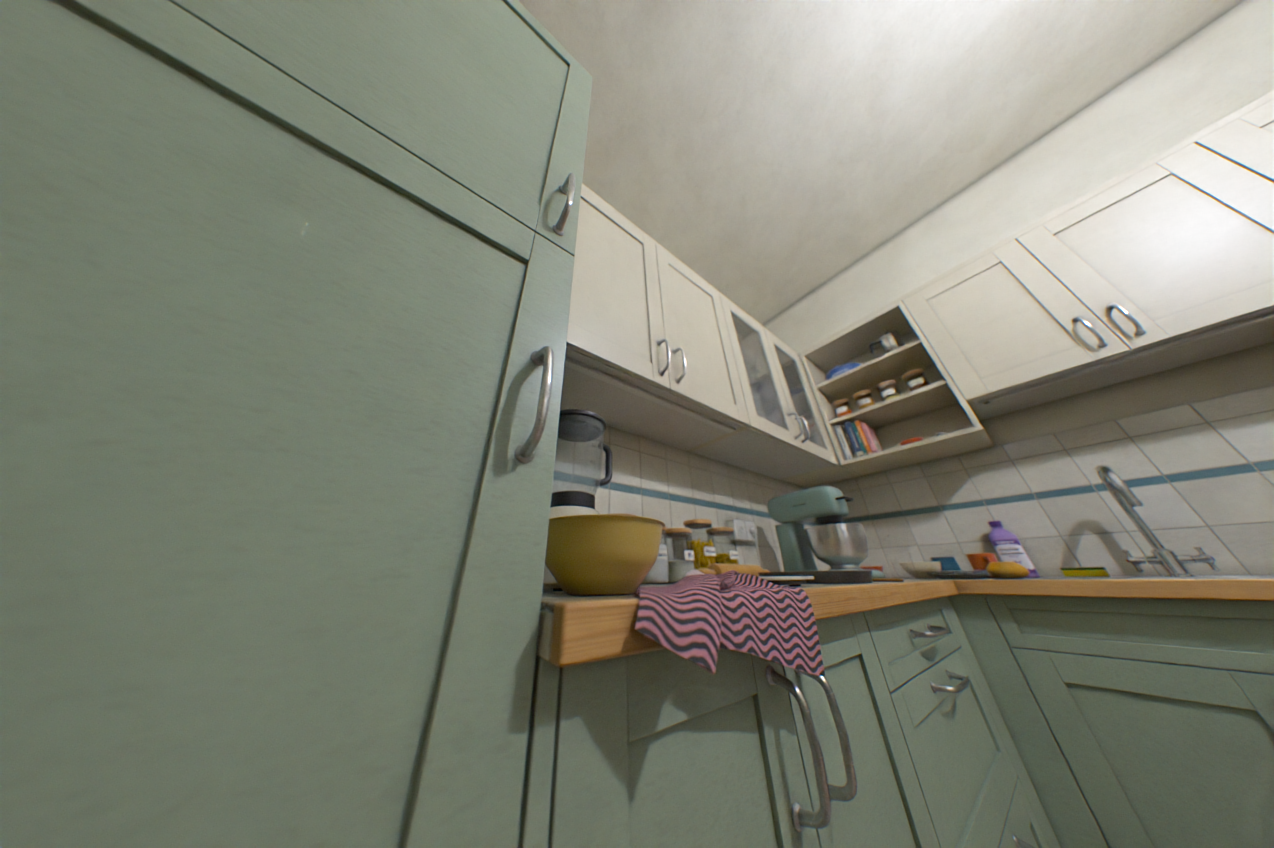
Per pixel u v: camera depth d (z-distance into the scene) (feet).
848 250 6.813
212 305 0.714
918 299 5.025
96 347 0.592
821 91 4.571
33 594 0.468
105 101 0.739
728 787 1.023
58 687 0.453
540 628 0.861
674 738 0.977
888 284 6.407
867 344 6.128
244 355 0.714
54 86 0.696
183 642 0.528
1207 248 3.129
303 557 0.649
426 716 0.667
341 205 0.991
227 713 0.527
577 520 1.134
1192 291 3.135
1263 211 2.935
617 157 5.260
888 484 5.531
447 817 0.614
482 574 0.811
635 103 4.664
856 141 5.102
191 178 0.782
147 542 0.544
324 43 1.199
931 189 5.751
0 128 0.625
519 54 2.209
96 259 0.635
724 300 5.076
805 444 4.777
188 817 0.474
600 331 2.830
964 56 4.277
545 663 0.819
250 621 0.577
